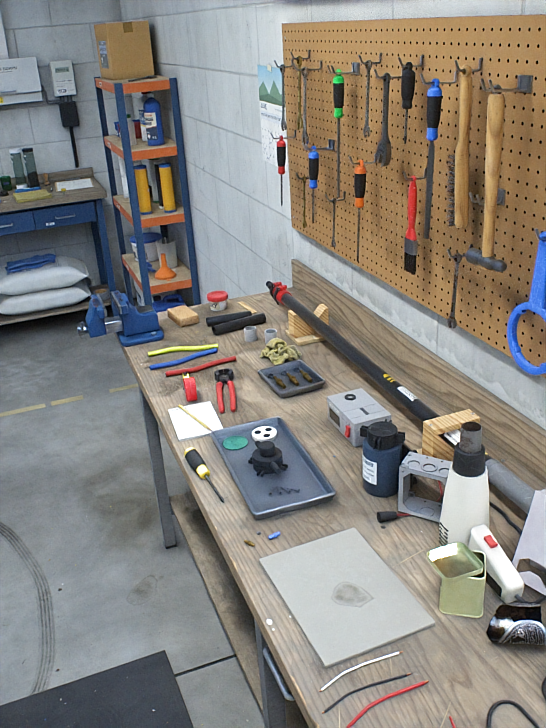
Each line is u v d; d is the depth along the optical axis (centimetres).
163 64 366.3
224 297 232.9
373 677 102.5
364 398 164.3
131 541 272.8
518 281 135.5
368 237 189.4
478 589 108.9
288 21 213.2
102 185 477.0
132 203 362.7
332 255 219.3
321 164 207.2
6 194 433.5
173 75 352.1
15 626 236.4
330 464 152.0
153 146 362.8
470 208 144.9
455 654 105.3
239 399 180.1
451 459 148.0
